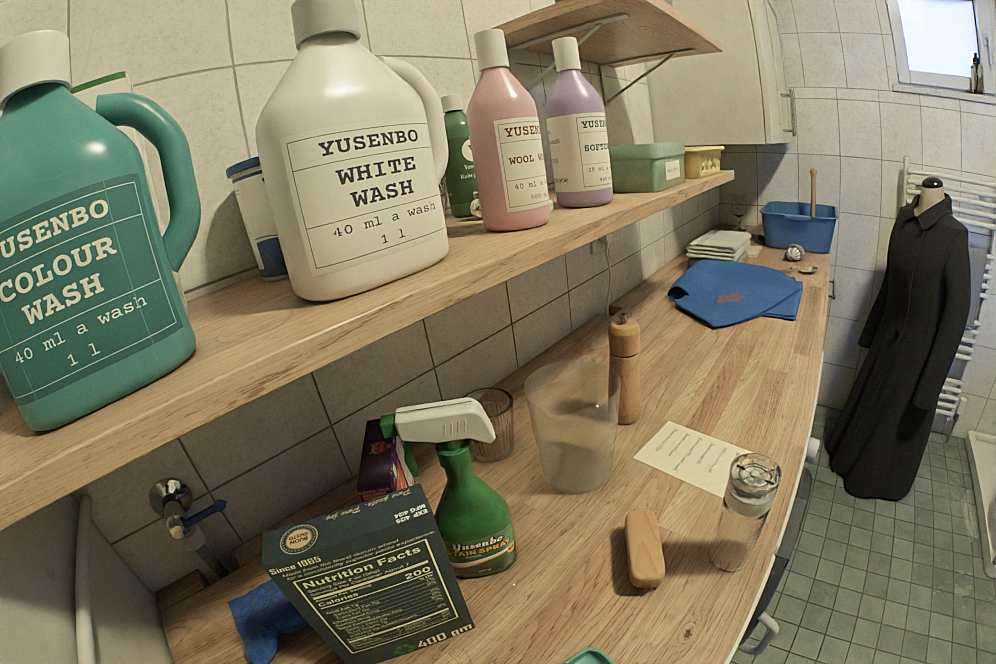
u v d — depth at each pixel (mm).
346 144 257
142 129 188
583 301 992
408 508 288
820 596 872
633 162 582
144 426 165
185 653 306
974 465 900
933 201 806
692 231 1522
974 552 640
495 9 645
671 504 456
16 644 95
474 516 380
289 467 529
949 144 874
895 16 894
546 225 429
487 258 329
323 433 562
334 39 256
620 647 305
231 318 297
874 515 1038
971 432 1035
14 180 117
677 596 340
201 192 397
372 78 266
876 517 1026
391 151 282
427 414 345
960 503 840
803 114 1337
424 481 577
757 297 927
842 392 1601
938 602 596
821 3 1039
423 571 299
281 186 253
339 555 264
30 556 166
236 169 350
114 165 163
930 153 961
